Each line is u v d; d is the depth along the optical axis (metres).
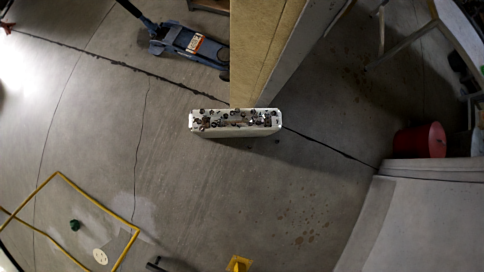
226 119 0.809
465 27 0.471
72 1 1.334
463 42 0.442
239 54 0.506
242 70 0.601
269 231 1.105
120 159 1.146
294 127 1.187
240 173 1.149
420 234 0.537
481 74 0.427
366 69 1.218
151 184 1.131
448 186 0.480
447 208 0.441
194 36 1.129
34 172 1.107
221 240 1.094
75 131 1.162
